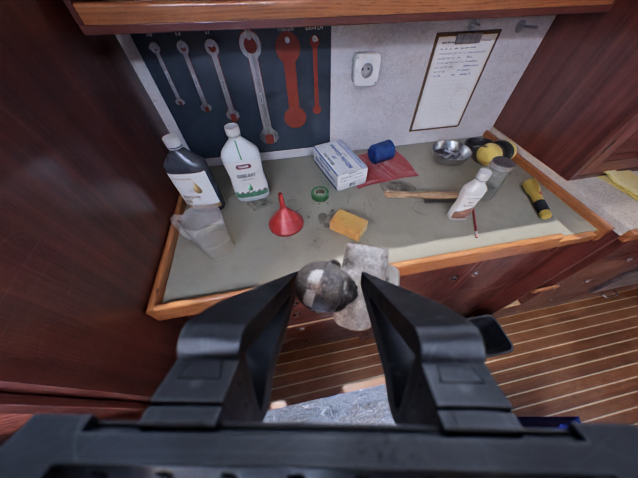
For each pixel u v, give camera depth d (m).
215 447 0.051
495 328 1.106
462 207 0.678
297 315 0.808
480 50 0.773
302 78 0.725
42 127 0.369
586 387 1.193
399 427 0.057
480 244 0.669
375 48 0.715
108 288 0.440
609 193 0.744
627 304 1.467
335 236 0.687
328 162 0.807
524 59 0.830
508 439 0.053
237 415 0.069
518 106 0.897
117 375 0.429
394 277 0.217
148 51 0.610
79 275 0.388
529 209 0.757
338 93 0.794
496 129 1.003
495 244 0.669
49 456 0.050
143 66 0.643
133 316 0.490
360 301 0.152
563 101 0.756
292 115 0.805
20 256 0.312
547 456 0.050
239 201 0.781
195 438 0.053
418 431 0.057
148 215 0.597
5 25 0.342
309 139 0.886
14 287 0.300
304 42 0.658
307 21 0.508
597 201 0.721
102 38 0.538
